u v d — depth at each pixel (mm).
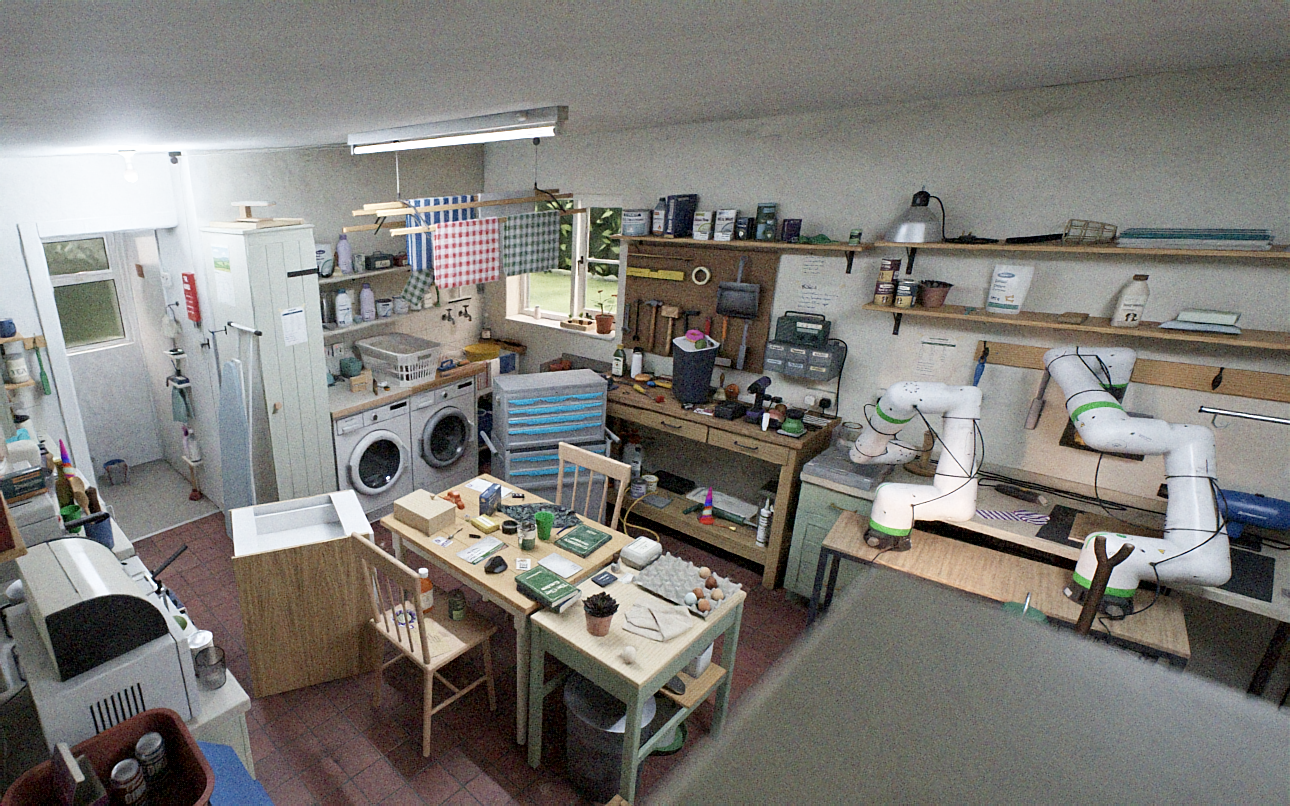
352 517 3026
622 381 4209
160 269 4484
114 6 685
